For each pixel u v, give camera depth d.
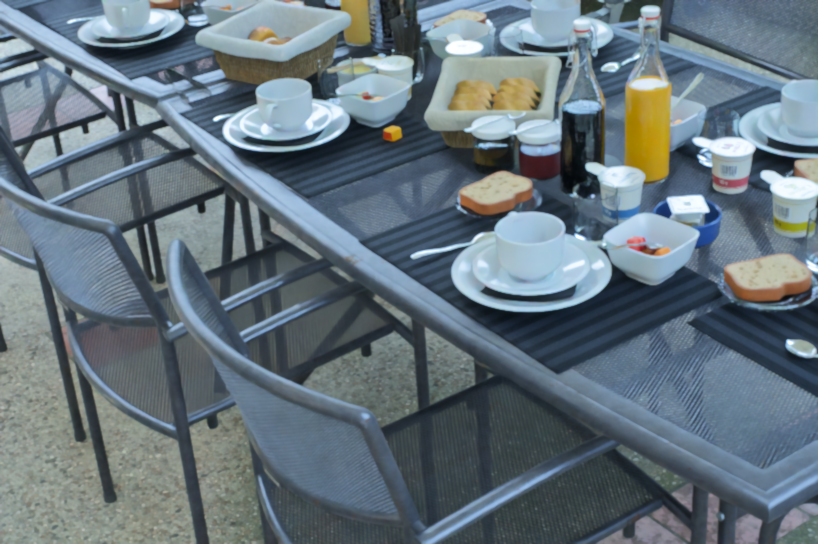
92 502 2.732
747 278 1.808
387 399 2.970
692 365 1.704
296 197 2.172
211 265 3.531
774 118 2.247
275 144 2.323
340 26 2.606
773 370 1.679
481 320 1.821
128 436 2.915
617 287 1.870
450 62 2.426
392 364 3.085
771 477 1.508
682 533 2.542
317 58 2.600
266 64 2.533
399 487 1.595
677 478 2.679
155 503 2.716
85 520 2.685
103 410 3.004
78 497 2.748
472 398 2.198
